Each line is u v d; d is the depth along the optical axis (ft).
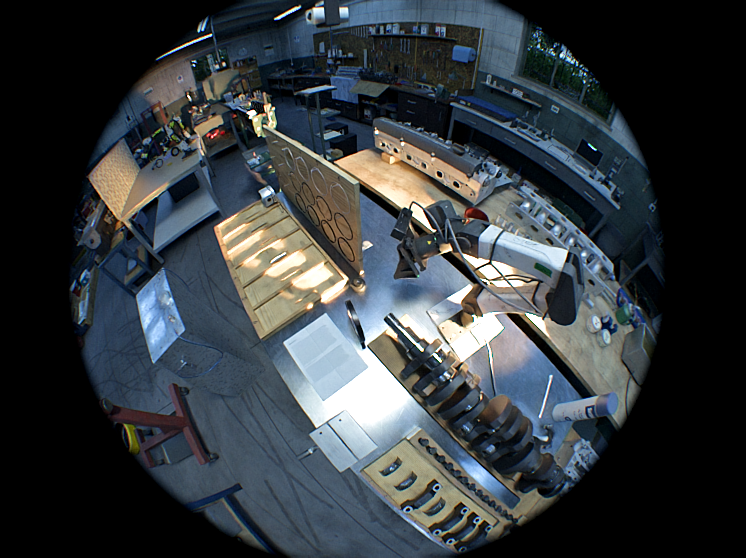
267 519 2.376
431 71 7.785
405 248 1.763
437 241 1.702
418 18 5.808
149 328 2.121
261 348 4.721
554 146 5.004
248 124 6.128
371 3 6.295
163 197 7.501
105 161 3.242
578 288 0.977
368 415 1.707
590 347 1.738
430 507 1.136
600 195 3.948
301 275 2.424
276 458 3.323
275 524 2.324
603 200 3.924
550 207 2.570
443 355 1.465
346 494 2.939
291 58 14.685
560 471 0.781
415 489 1.262
